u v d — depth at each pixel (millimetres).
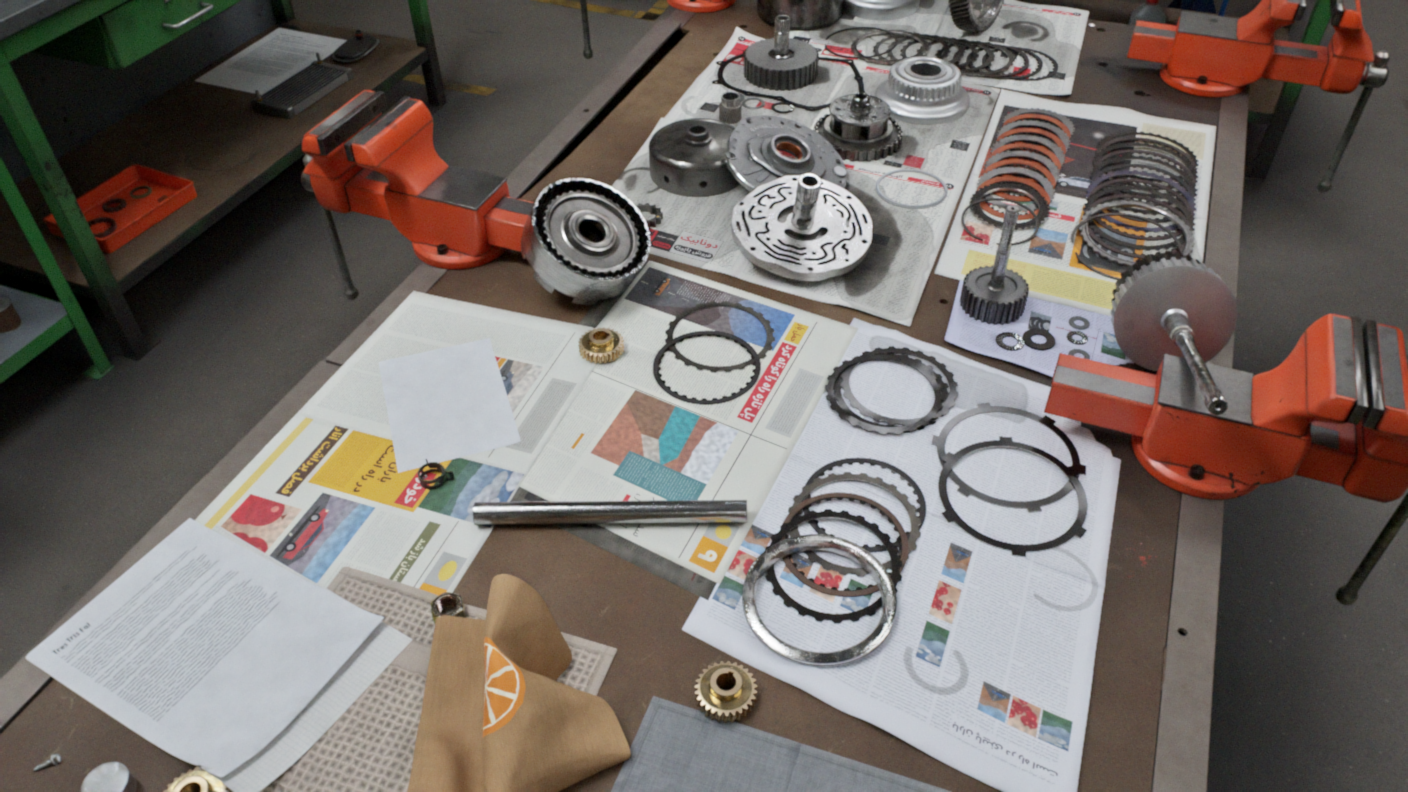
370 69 3411
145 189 2893
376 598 1113
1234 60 1853
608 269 1427
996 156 1736
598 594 1115
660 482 1229
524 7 4280
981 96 1901
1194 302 1287
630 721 1006
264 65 3445
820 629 1078
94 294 2579
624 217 1485
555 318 1456
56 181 2365
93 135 3143
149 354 2727
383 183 1574
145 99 3283
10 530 2301
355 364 1391
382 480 1240
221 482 1240
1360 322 1138
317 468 1255
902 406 1316
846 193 1577
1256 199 3167
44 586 2188
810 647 1062
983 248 1558
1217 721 1920
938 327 1428
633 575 1133
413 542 1171
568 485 1228
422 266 1549
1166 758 969
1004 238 1377
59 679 1048
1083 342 1397
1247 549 2206
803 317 1448
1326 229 3047
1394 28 4004
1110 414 1224
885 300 1472
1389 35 3961
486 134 3531
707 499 1209
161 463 2441
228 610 1106
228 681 1044
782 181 1586
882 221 1612
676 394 1336
